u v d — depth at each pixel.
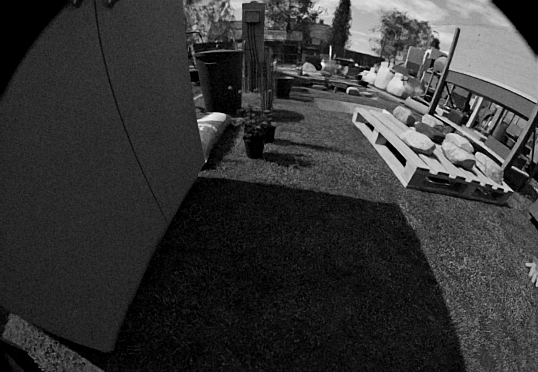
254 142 0.946
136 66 0.310
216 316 0.460
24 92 0.103
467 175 0.886
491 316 0.448
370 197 0.857
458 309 0.477
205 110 1.741
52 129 0.170
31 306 0.146
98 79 0.227
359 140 1.362
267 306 0.490
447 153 0.984
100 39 0.193
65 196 0.217
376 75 5.323
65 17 0.103
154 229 0.491
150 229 0.472
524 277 0.541
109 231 0.325
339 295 0.521
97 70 0.217
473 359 0.363
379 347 0.419
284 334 0.442
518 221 0.841
